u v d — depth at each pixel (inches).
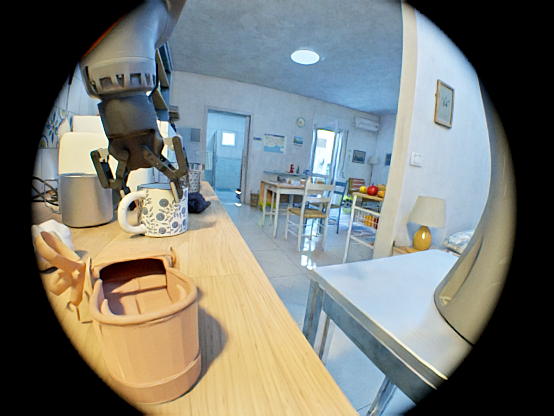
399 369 7.63
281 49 121.42
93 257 9.92
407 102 46.88
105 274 7.70
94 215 13.81
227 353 5.74
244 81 179.92
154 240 13.18
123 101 9.56
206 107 176.44
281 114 201.06
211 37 111.88
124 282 7.41
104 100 9.37
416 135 47.40
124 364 3.47
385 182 235.30
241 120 297.61
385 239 53.32
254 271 10.67
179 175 12.77
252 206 196.73
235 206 189.45
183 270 10.03
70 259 5.32
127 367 3.49
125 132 10.13
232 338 6.32
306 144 216.89
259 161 203.40
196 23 97.91
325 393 4.73
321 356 14.04
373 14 78.87
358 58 120.58
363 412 30.37
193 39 114.11
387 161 232.25
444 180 55.01
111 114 9.61
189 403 4.13
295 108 204.59
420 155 48.75
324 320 13.17
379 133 242.73
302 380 5.08
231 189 304.44
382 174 239.33
